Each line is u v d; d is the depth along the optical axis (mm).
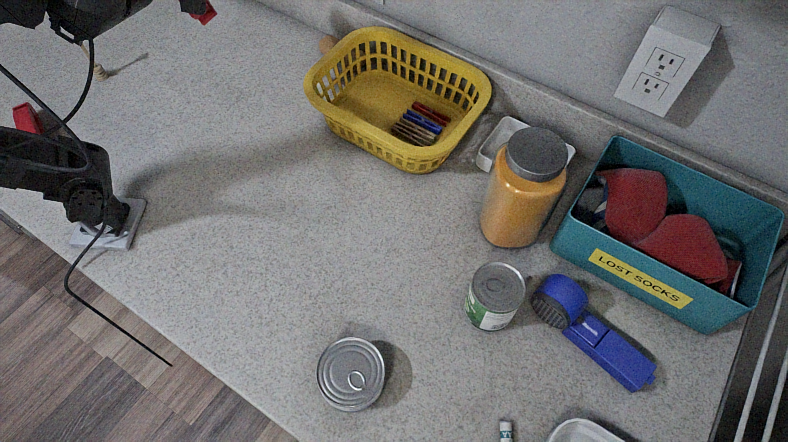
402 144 730
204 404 1507
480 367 655
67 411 1494
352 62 878
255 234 755
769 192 692
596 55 708
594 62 718
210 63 942
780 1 539
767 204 670
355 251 741
